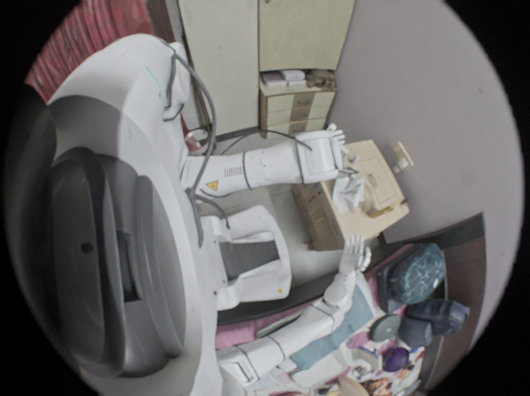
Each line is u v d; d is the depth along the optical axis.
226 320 0.684
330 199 0.753
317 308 0.368
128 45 0.057
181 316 0.073
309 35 0.752
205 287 0.129
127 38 0.060
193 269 0.116
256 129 1.562
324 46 0.846
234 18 0.565
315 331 0.298
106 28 0.244
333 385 0.369
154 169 0.093
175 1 0.386
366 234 0.683
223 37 0.671
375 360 0.331
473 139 0.243
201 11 0.460
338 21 0.626
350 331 0.477
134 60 0.057
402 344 0.419
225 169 0.328
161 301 0.063
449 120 0.367
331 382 0.385
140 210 0.082
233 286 0.290
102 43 0.320
